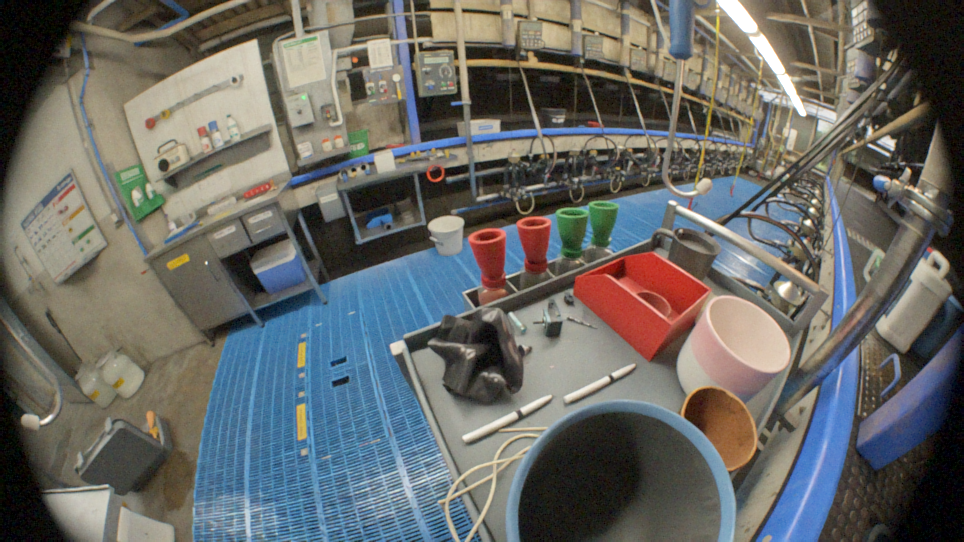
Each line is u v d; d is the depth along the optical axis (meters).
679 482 0.152
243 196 1.489
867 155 2.235
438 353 0.354
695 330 0.299
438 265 2.141
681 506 0.140
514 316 0.463
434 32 1.489
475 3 1.419
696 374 0.279
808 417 0.237
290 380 1.313
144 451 0.606
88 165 0.491
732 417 0.205
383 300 1.841
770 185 0.597
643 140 3.003
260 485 0.808
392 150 1.882
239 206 1.282
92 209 0.620
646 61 2.303
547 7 1.619
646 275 0.485
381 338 1.566
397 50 1.536
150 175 0.994
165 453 0.759
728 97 3.139
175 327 1.363
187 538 0.476
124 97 0.602
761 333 0.265
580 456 0.245
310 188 1.759
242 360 1.421
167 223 1.236
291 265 1.656
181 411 1.031
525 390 0.358
